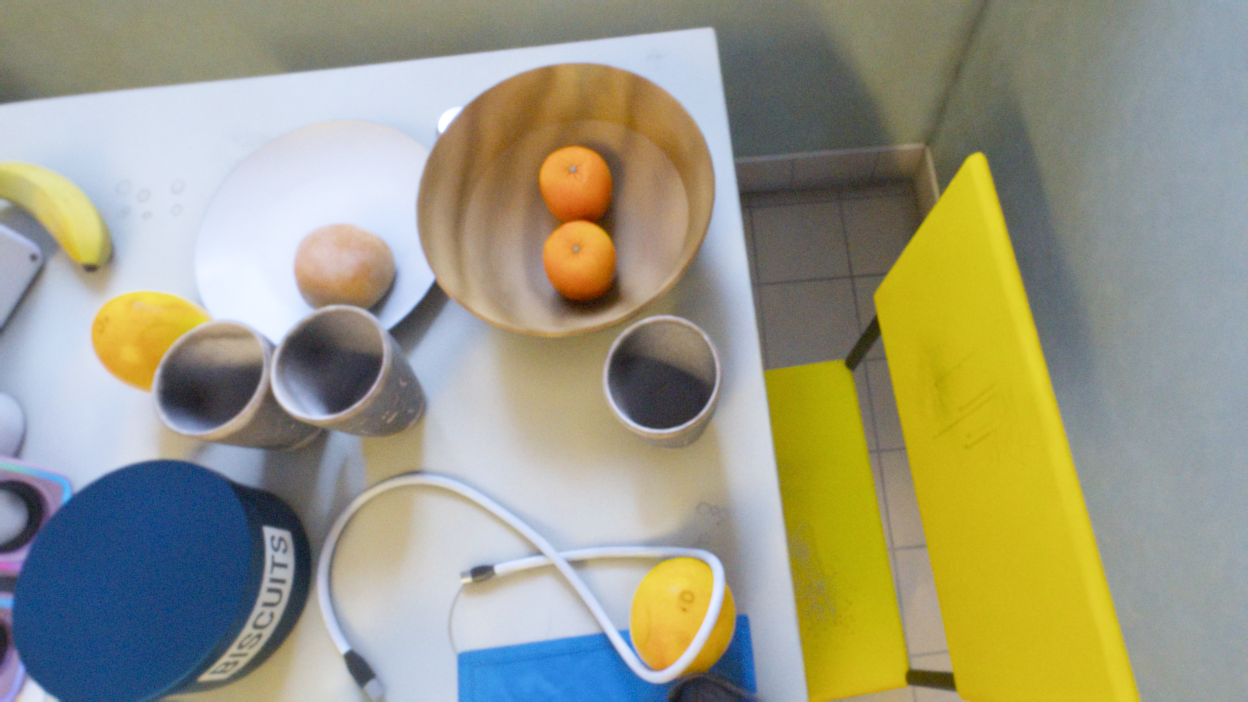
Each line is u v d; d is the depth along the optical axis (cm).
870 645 75.8
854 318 137.0
